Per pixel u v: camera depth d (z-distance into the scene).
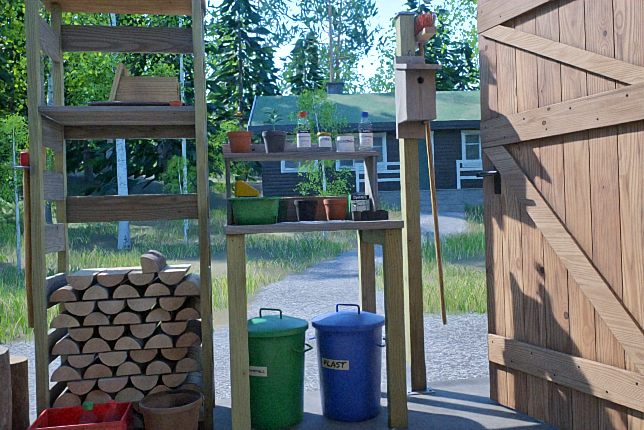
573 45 2.097
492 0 2.459
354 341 2.365
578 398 2.118
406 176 2.752
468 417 2.397
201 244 2.288
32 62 2.188
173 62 22.670
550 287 2.229
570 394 2.152
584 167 2.066
